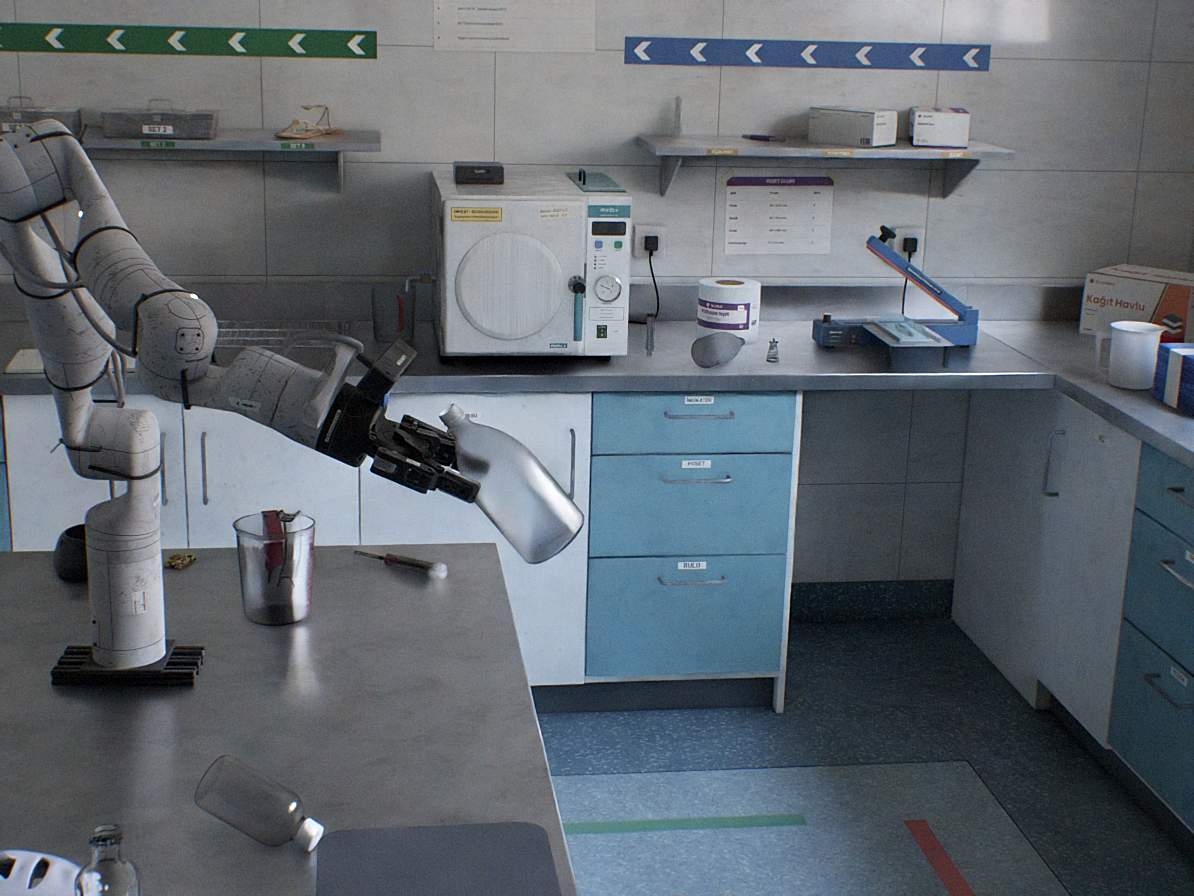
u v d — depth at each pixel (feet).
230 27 13.840
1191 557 11.282
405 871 5.594
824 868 11.500
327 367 5.256
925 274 15.213
